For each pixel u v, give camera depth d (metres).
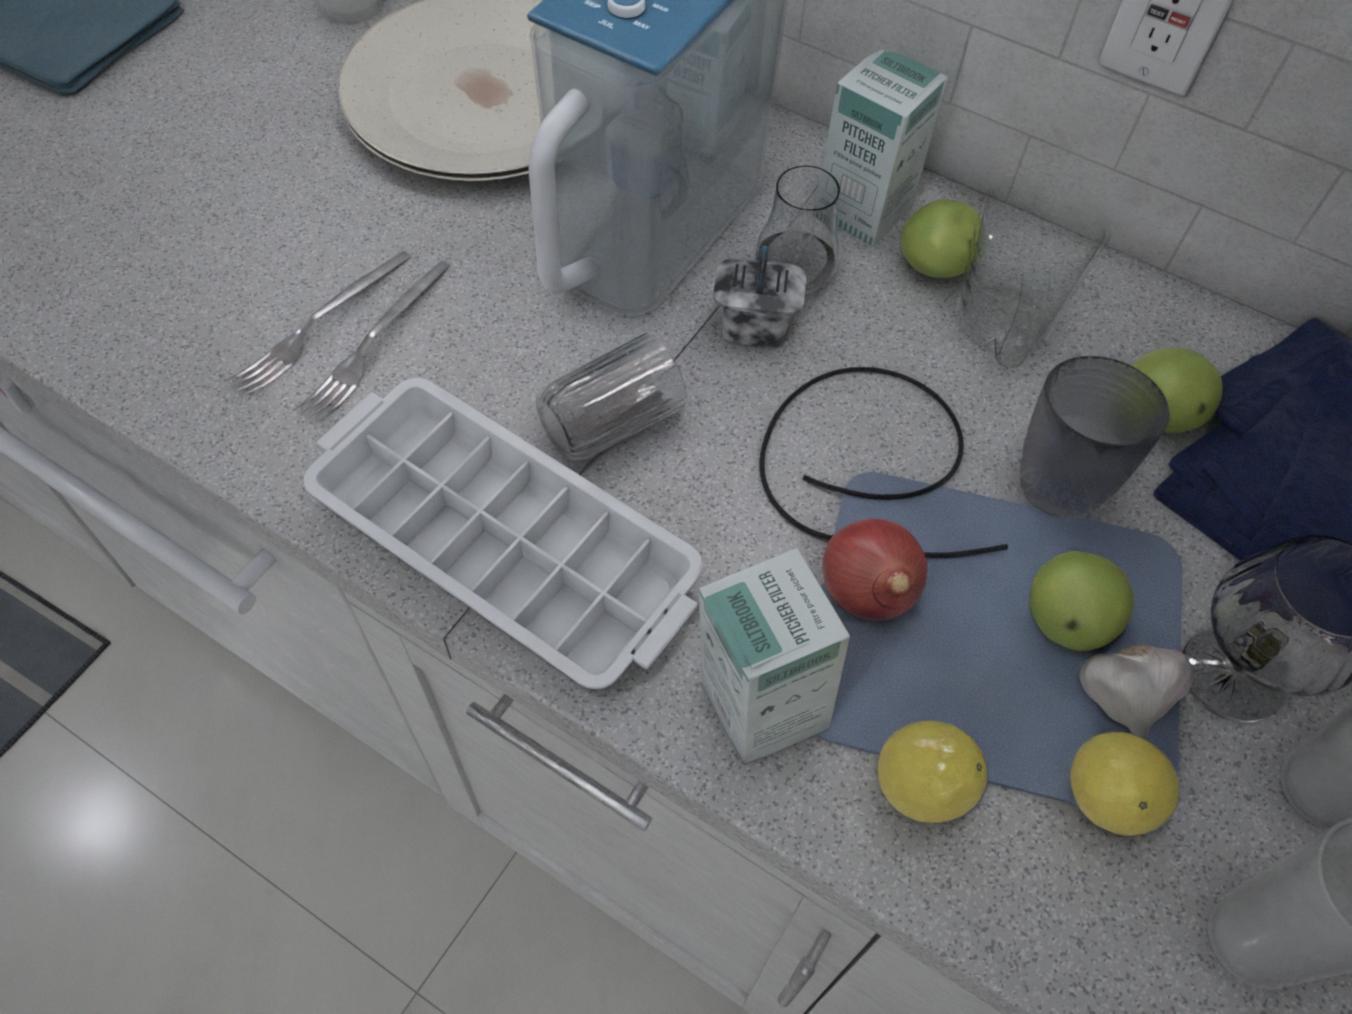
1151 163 0.911
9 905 1.549
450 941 1.535
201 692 1.719
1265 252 0.912
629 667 0.772
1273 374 0.903
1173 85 0.848
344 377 0.897
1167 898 0.696
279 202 1.003
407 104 1.056
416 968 1.516
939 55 0.947
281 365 0.906
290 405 0.885
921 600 0.799
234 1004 1.488
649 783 0.756
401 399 0.850
